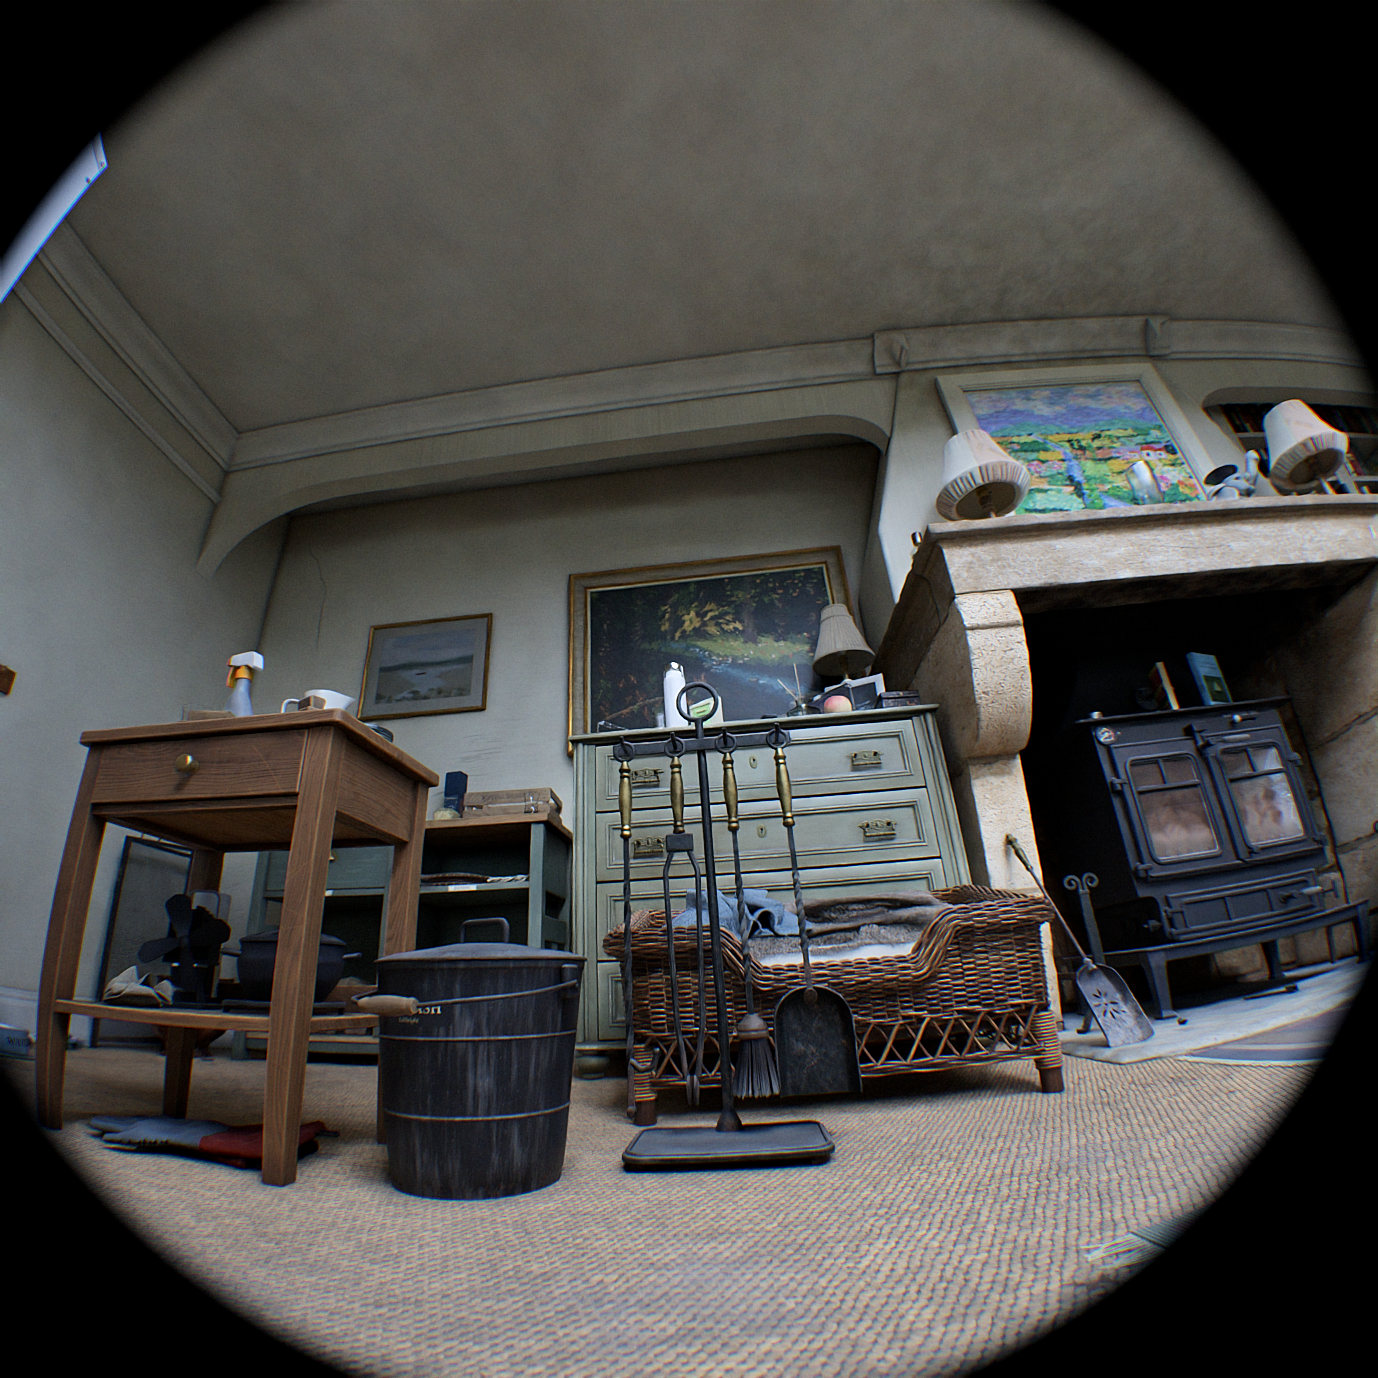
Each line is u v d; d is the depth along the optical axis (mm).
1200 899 1726
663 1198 697
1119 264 2455
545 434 2958
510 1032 775
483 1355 353
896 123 2011
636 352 2845
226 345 2636
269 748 954
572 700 2910
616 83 1891
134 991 861
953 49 1781
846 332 2787
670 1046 1192
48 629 2116
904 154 2106
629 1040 974
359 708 3059
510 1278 485
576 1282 479
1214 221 2223
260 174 2027
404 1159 728
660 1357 355
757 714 2809
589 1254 539
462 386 2955
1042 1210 531
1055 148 2051
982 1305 372
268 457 3117
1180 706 2169
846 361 2864
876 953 1216
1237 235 2259
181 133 1837
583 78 1872
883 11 1692
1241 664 2458
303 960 824
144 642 2568
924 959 1114
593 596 3166
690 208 2281
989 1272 424
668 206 2272
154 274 2293
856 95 1933
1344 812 1919
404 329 2664
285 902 855
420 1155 718
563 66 1835
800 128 2033
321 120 1899
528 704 2984
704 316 2697
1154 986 1621
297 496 3058
